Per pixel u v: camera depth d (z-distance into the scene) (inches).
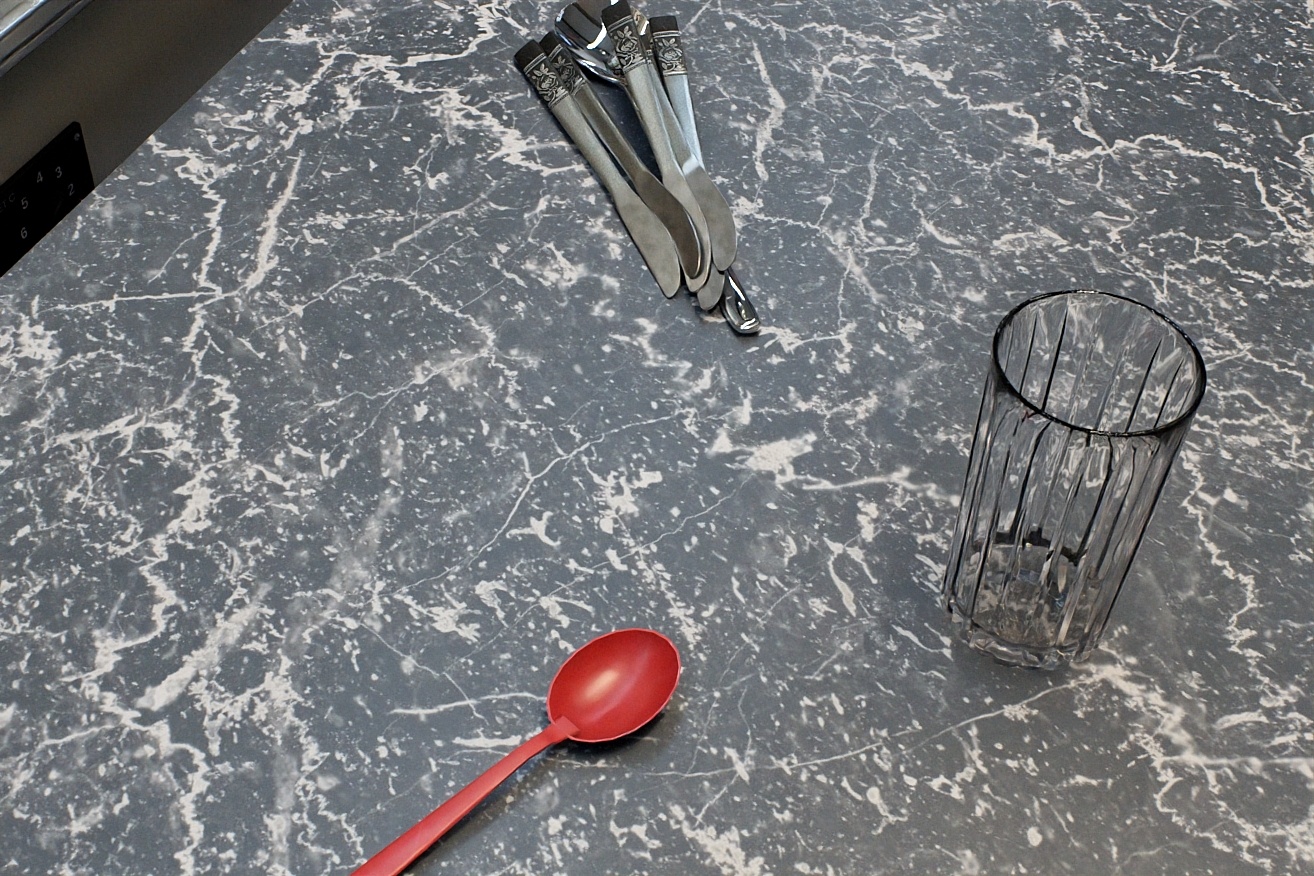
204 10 50.40
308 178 36.96
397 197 36.65
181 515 30.53
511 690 28.29
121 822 26.39
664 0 42.05
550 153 37.85
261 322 33.92
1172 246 36.51
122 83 47.86
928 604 29.81
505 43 40.59
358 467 31.45
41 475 31.04
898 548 30.64
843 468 31.88
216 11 50.98
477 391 32.87
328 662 28.53
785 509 31.15
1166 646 29.40
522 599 29.56
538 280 35.05
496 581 29.80
